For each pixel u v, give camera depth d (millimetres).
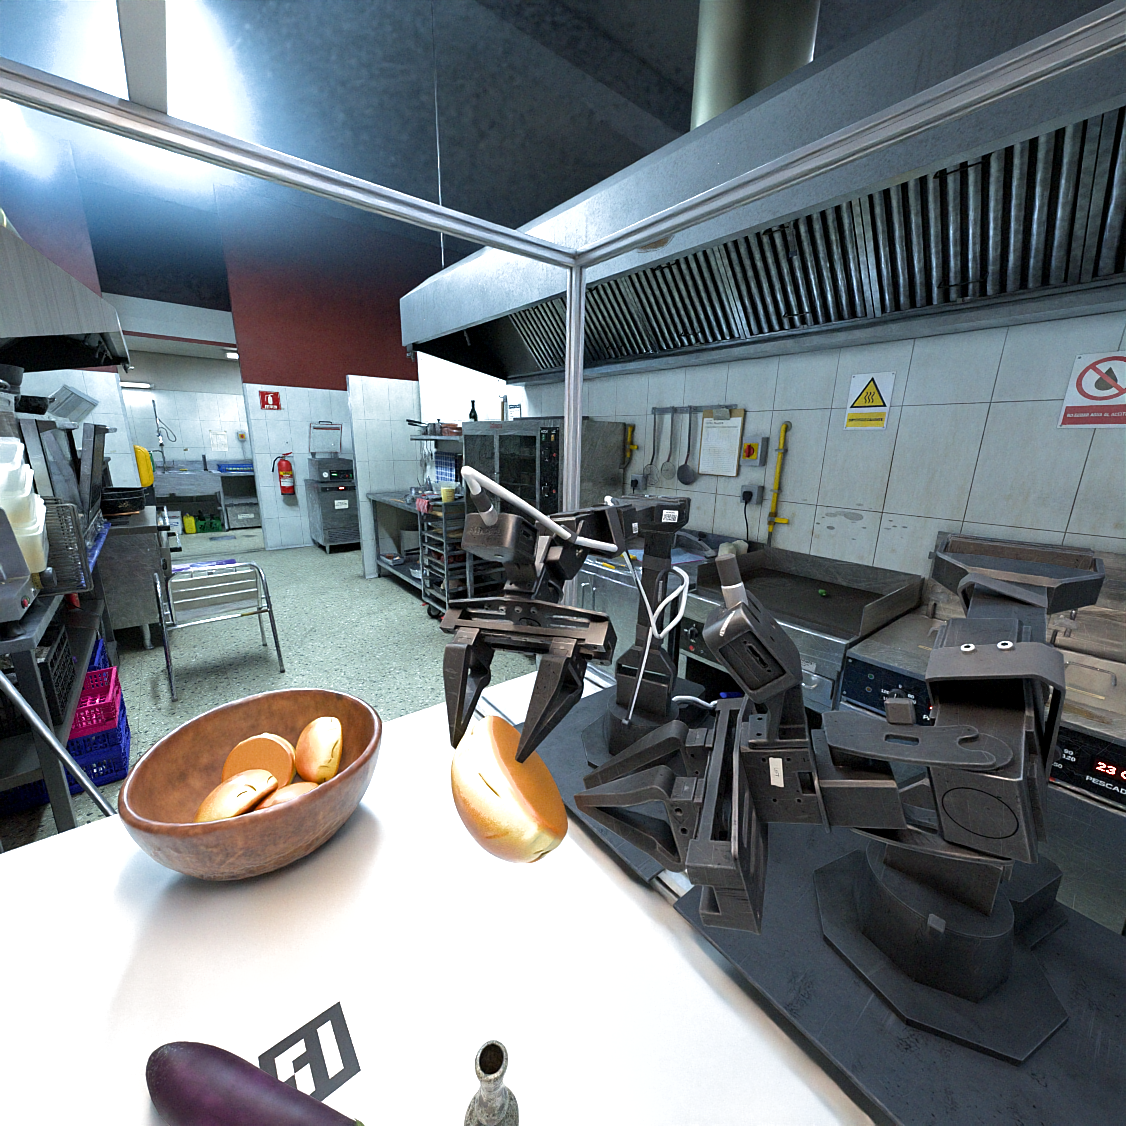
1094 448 1475
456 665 386
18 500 1527
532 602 389
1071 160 1202
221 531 7282
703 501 2548
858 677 1405
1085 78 818
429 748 927
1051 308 1395
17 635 1483
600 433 2738
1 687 1375
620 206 1576
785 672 238
